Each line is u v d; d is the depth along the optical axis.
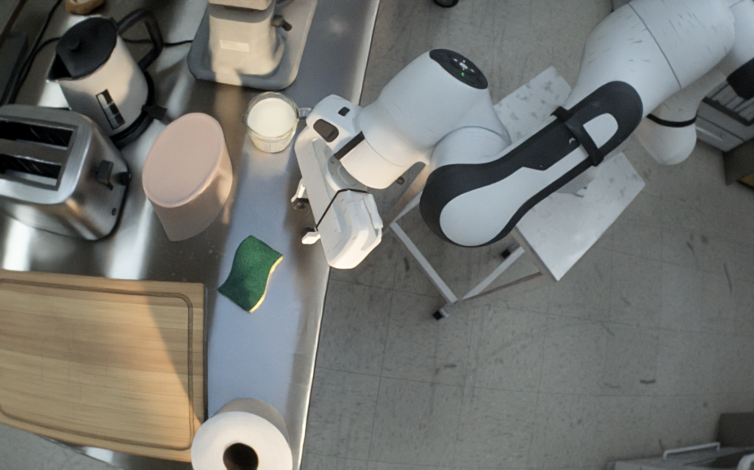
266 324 0.822
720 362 2.041
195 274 0.818
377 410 1.701
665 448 1.872
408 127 0.549
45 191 0.614
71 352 0.698
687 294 2.081
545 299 1.924
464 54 2.130
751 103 1.727
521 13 2.269
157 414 0.708
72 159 0.634
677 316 2.040
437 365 1.781
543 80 1.159
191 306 0.766
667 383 1.949
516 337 1.863
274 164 0.891
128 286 0.748
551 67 1.175
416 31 2.112
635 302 2.007
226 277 0.827
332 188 0.656
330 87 0.949
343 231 0.634
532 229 1.052
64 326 0.706
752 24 0.411
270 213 0.869
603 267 2.012
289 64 0.907
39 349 0.684
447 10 2.178
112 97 0.727
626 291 2.010
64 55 0.636
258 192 0.873
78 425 0.669
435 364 1.780
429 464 1.684
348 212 0.626
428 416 1.729
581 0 2.400
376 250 1.840
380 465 1.652
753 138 2.086
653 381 1.937
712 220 2.227
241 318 0.816
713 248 2.186
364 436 1.669
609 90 0.435
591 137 0.456
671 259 2.104
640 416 1.885
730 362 2.056
